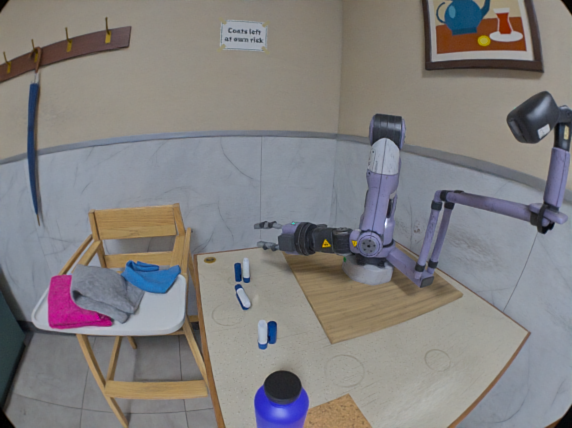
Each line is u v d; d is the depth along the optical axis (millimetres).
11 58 459
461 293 535
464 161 579
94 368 548
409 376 340
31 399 473
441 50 554
